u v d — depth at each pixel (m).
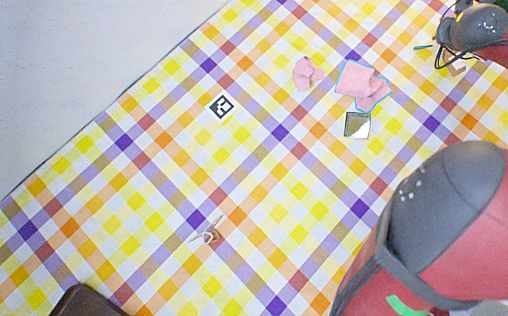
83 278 0.703
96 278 0.703
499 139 0.778
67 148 0.776
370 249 0.214
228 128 0.787
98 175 0.759
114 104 0.803
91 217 0.735
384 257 0.166
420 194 0.163
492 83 0.815
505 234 0.131
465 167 0.148
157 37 0.776
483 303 1.340
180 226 0.729
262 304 0.689
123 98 0.807
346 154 0.770
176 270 0.706
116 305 0.690
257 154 0.770
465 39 0.446
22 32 0.542
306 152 0.771
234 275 0.703
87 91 0.725
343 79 0.811
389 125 0.788
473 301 0.156
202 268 0.707
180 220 0.733
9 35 0.531
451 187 0.146
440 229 0.144
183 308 0.688
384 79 0.816
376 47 0.842
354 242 0.719
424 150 0.772
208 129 0.786
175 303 0.690
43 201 0.745
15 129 0.653
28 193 0.749
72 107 0.722
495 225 0.133
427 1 0.876
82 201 0.744
